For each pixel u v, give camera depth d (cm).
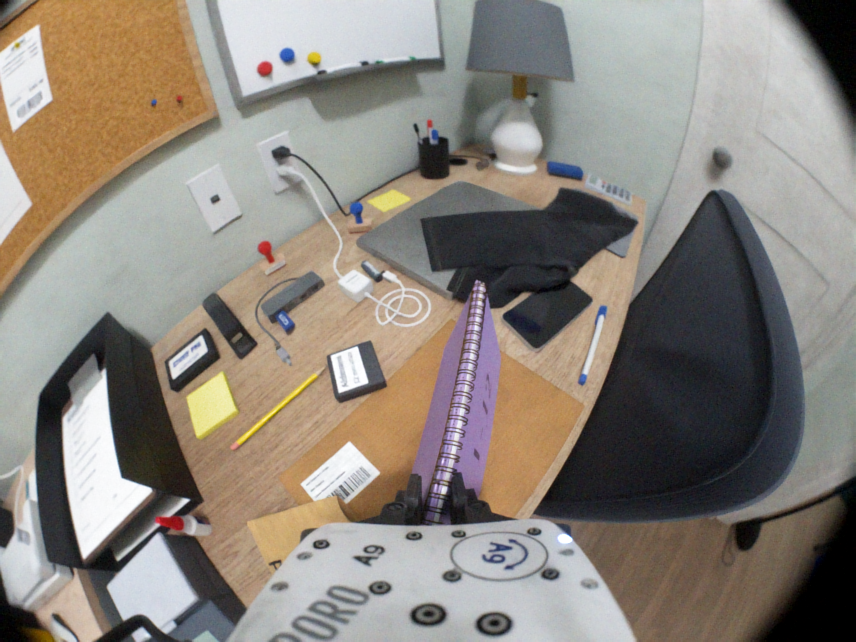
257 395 33.8
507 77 65.9
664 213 55.9
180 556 15.6
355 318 40.6
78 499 15.1
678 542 43.7
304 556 6.6
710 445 8.1
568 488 22.9
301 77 39.7
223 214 44.7
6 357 15.1
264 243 46.7
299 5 29.0
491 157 76.7
